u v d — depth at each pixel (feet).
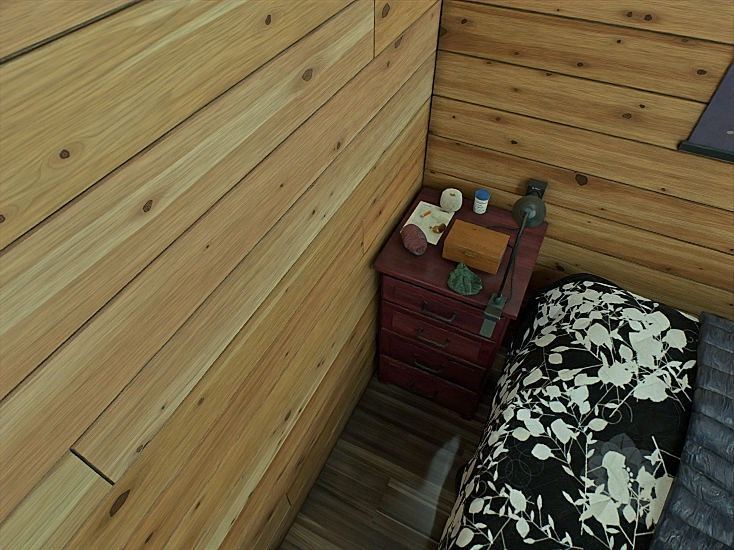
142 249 1.929
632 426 3.871
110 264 1.805
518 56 4.215
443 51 4.492
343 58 2.922
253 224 2.619
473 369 5.345
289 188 2.847
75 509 2.075
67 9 1.353
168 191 1.955
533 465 3.886
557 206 5.072
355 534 5.391
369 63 3.294
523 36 4.087
